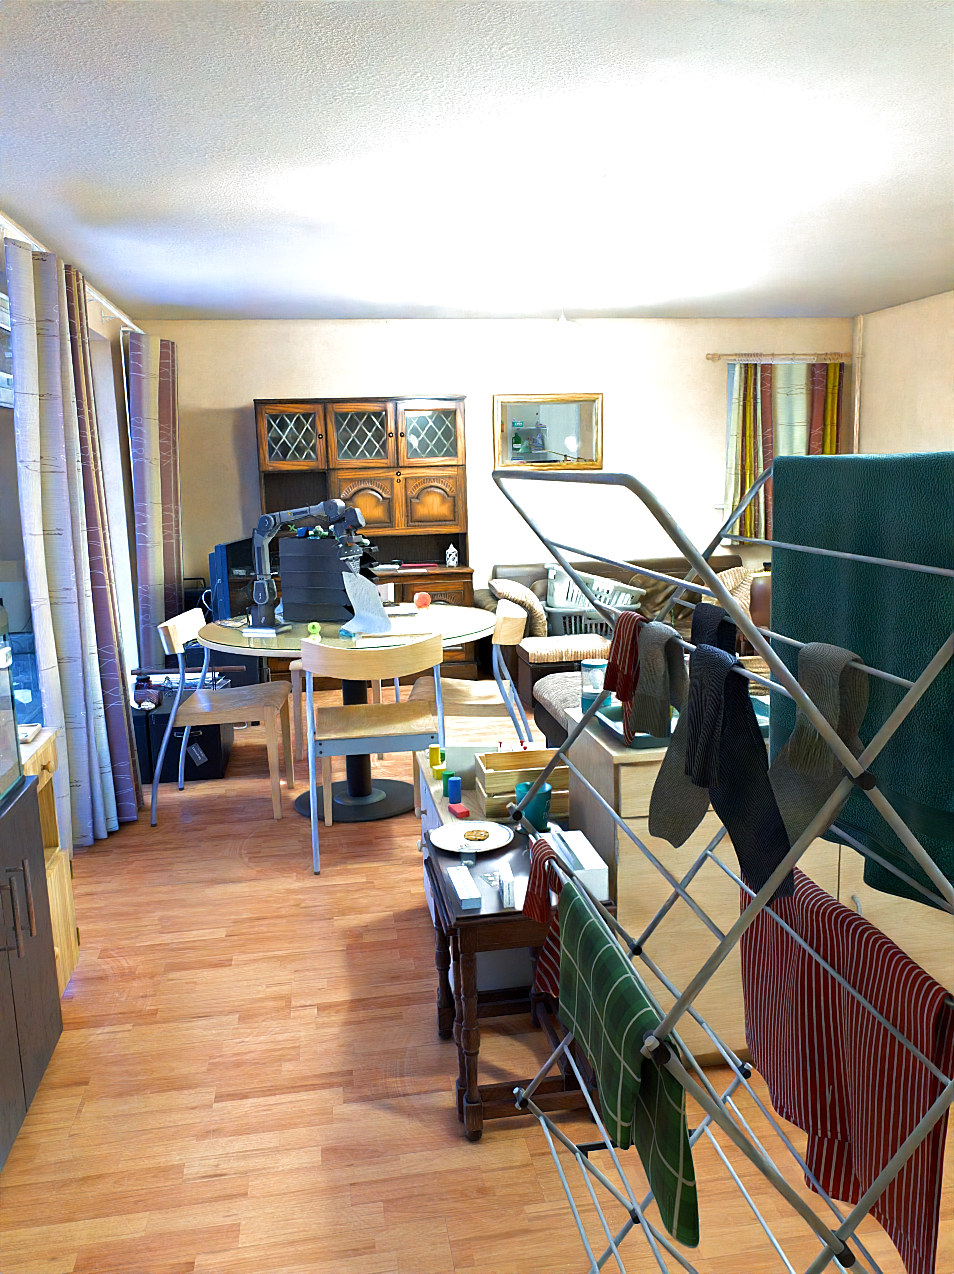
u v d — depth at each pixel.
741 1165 2.019
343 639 3.773
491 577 6.953
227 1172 2.038
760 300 6.177
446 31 2.207
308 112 2.689
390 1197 1.956
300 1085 2.318
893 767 1.049
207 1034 2.538
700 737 0.924
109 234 4.010
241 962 2.903
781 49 2.354
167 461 5.877
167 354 5.799
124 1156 2.094
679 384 6.944
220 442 6.505
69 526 3.614
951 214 4.051
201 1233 1.877
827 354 6.976
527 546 6.959
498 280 5.257
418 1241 1.844
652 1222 1.875
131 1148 2.118
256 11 2.086
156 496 5.709
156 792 4.005
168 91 2.513
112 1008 2.672
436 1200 1.945
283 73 2.418
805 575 1.238
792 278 5.432
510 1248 1.822
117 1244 1.856
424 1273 1.771
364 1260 1.803
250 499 6.596
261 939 3.041
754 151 3.140
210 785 4.535
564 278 5.250
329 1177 2.016
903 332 6.500
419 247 4.404
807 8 2.141
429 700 3.997
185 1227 1.893
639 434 6.957
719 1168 2.012
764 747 1.154
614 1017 0.958
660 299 6.034
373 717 3.784
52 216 3.705
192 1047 2.482
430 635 3.541
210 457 6.510
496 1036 2.495
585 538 7.018
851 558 1.021
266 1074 2.364
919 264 5.122
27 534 3.380
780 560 1.298
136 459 5.597
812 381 7.023
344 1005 2.657
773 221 4.090
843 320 7.062
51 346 3.494
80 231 3.947
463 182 3.400
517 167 3.243
